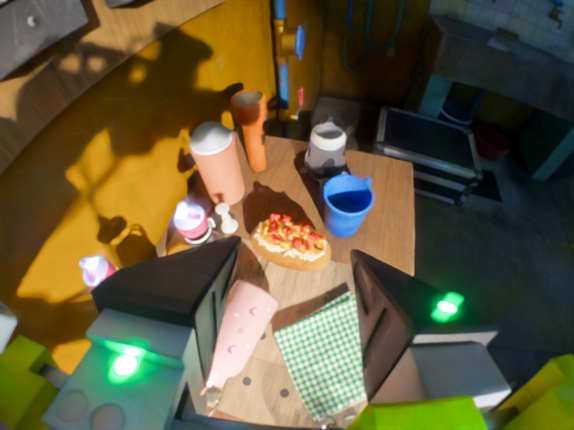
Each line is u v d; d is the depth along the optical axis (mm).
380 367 60
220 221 483
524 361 871
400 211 473
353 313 359
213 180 431
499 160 1634
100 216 318
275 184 527
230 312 316
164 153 429
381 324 67
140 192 391
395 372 52
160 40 334
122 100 306
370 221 464
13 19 109
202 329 56
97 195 306
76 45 200
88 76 229
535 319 973
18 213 199
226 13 478
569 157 1396
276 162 563
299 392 299
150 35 295
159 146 411
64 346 272
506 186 1485
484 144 1561
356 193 437
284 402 306
